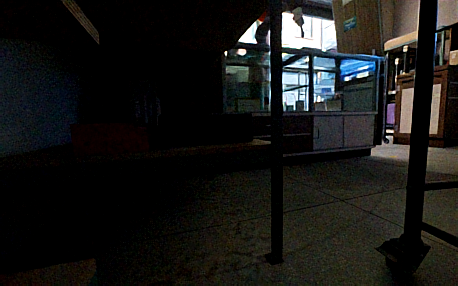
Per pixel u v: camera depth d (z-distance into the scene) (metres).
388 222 0.667
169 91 1.212
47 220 0.526
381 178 1.153
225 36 0.678
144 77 1.160
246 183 1.145
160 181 1.229
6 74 0.418
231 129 0.496
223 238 0.608
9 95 0.423
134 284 0.439
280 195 0.478
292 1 1.419
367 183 1.073
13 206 0.415
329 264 0.483
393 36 3.928
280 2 0.431
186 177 1.305
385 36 3.883
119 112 1.136
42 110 0.534
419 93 0.403
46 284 0.202
